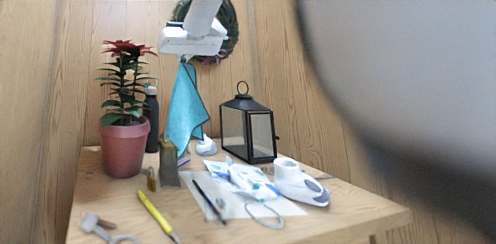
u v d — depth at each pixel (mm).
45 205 614
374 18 50
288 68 784
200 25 420
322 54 70
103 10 776
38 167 621
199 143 622
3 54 328
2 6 313
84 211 341
